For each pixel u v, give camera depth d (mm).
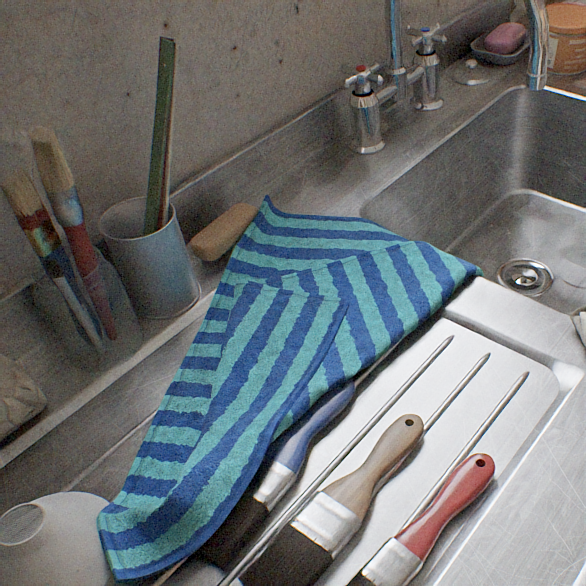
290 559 543
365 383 689
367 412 663
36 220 606
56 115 659
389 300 755
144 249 686
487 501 587
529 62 839
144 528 557
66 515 540
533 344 712
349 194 912
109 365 705
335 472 616
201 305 768
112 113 707
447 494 579
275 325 727
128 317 755
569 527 566
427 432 644
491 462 602
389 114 1062
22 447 641
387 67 977
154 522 548
